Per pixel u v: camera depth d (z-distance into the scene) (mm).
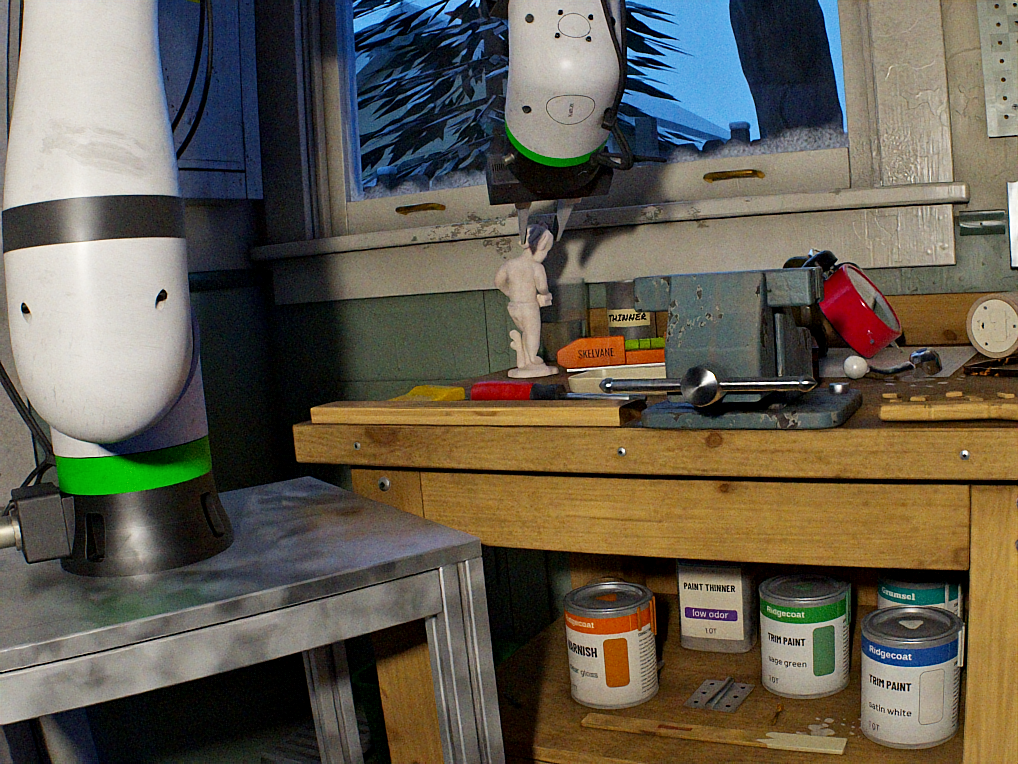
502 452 866
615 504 886
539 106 834
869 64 1320
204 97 756
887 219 1315
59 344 529
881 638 960
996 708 772
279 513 894
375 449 923
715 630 1258
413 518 851
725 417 775
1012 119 1223
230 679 1672
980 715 778
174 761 1526
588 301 1528
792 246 1373
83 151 525
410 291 1637
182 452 741
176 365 585
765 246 1388
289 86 1681
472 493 945
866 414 801
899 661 950
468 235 1540
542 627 1642
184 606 631
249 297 1753
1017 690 763
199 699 1596
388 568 726
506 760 1054
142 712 1473
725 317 725
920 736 954
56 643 567
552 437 844
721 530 849
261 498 962
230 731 1660
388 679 1025
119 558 702
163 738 1509
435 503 965
